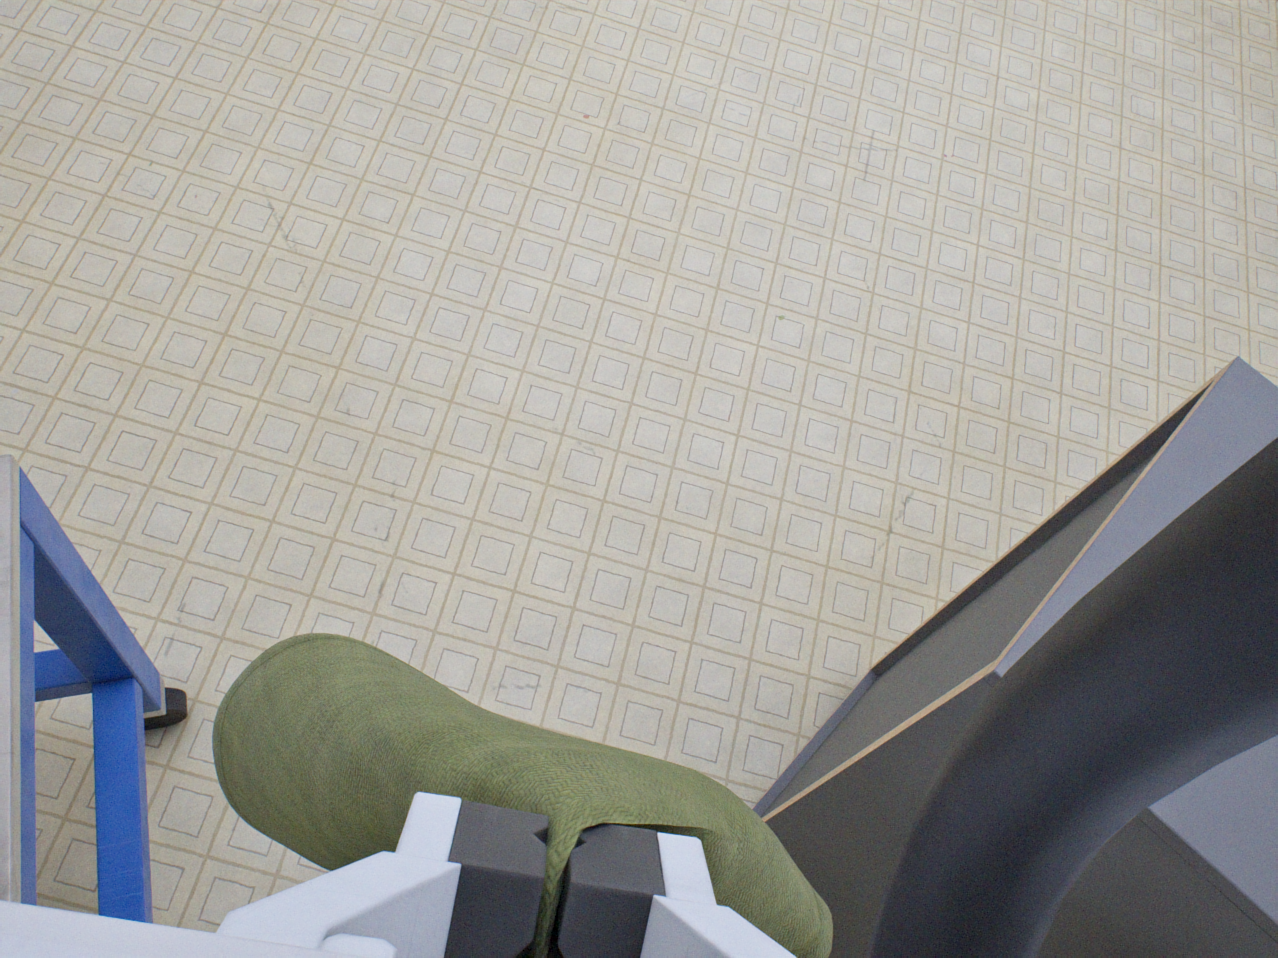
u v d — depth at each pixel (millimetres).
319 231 1530
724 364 1553
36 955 69
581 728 1299
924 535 1491
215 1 1673
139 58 1603
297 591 1310
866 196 1734
